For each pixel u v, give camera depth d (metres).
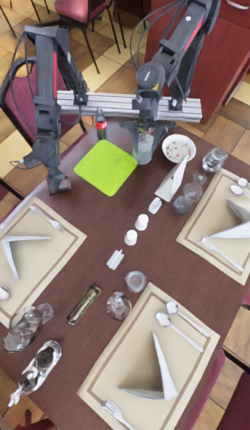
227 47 1.295
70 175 0.890
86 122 1.942
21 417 1.172
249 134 1.905
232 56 1.317
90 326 0.686
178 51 0.526
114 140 0.957
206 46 1.362
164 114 0.966
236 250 0.775
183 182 0.881
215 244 0.783
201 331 0.675
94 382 0.629
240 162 0.919
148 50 1.631
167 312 0.699
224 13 1.175
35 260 0.760
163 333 0.677
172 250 0.778
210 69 1.460
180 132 0.977
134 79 2.154
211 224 0.812
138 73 0.498
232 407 0.767
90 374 0.636
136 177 0.888
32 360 0.648
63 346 0.665
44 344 0.664
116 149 0.937
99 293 0.723
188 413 0.605
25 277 0.737
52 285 0.732
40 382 0.596
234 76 1.429
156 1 1.334
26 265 0.753
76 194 0.859
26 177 1.730
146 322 0.688
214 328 0.685
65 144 1.851
